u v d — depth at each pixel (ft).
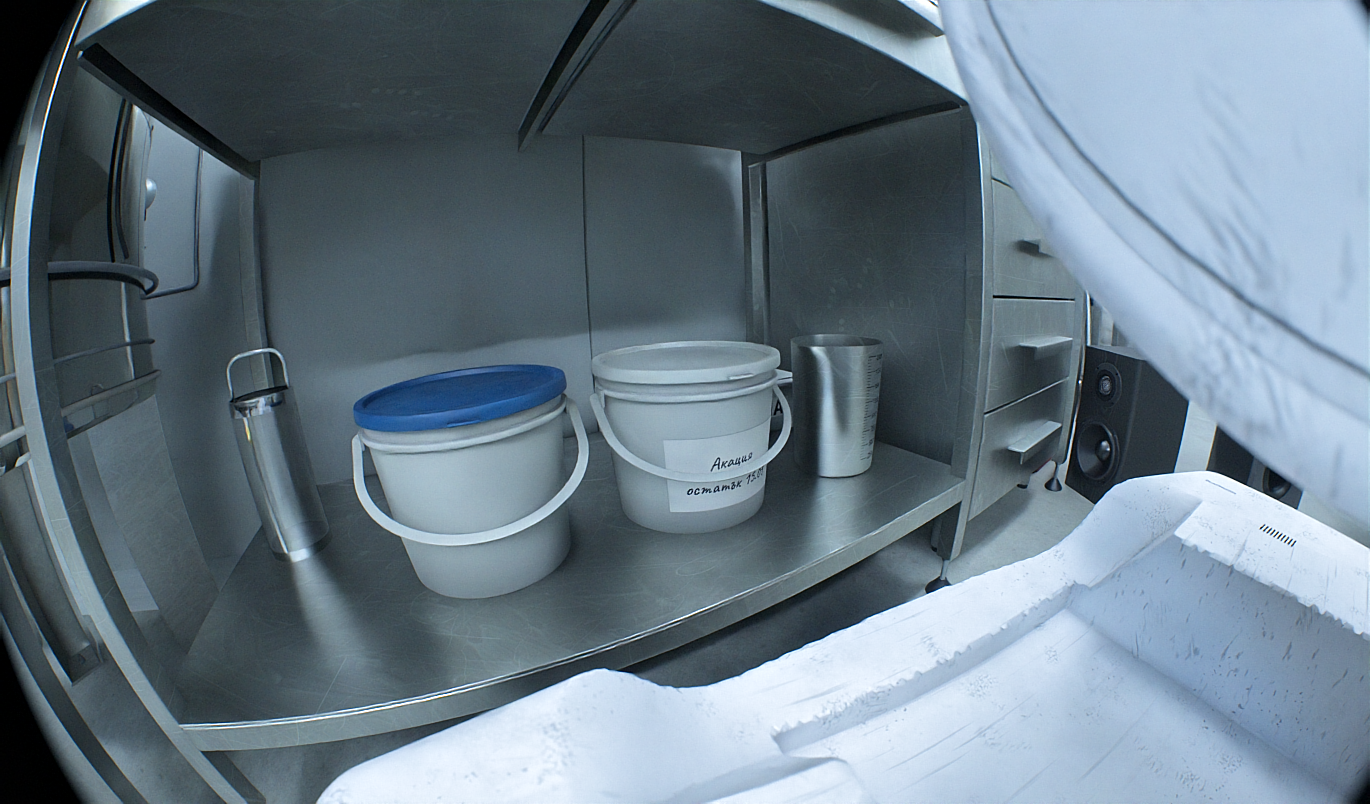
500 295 2.571
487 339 2.581
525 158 2.454
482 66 1.219
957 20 0.186
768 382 1.682
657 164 2.918
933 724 0.568
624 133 2.219
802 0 1.040
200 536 1.631
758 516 1.823
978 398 1.929
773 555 1.546
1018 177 0.186
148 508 0.977
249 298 1.564
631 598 1.327
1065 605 0.753
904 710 0.607
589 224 2.773
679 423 1.562
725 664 1.891
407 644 1.022
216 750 0.495
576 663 1.081
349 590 1.203
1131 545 0.712
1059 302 2.632
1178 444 2.566
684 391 1.528
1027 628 0.707
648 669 1.860
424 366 2.398
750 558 1.534
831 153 2.734
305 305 1.924
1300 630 0.259
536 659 1.046
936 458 2.483
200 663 0.659
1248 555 0.418
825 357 1.994
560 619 1.214
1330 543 0.324
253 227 1.500
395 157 2.030
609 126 2.081
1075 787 0.378
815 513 1.823
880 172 2.452
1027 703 0.558
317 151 1.751
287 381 1.311
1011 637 0.690
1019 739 0.495
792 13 1.041
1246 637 0.359
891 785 0.475
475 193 2.348
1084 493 3.034
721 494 1.679
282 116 1.039
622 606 1.288
